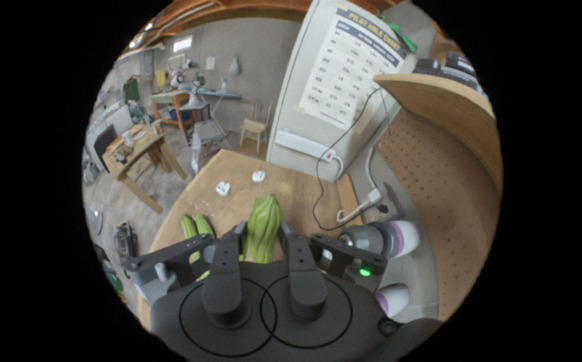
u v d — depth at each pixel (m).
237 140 1.964
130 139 0.294
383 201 0.223
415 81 0.067
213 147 1.623
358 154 0.447
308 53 0.202
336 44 0.167
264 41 0.900
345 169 0.516
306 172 0.563
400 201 0.207
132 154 0.308
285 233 0.084
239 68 1.216
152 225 0.544
